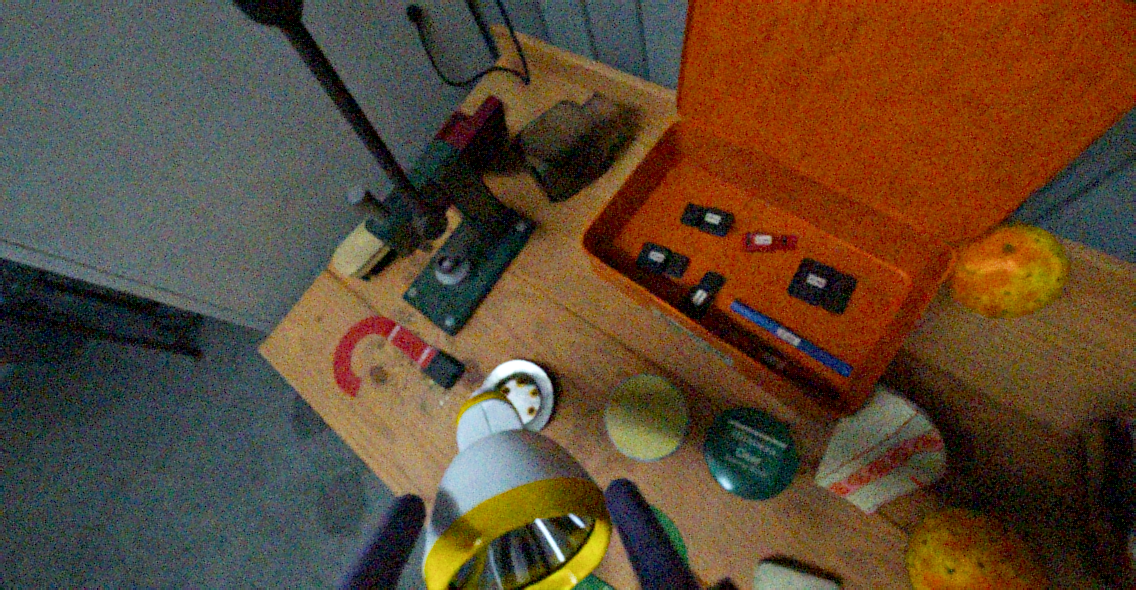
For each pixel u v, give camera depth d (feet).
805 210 1.588
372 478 4.682
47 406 6.083
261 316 2.134
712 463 1.436
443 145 1.478
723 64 1.379
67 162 1.361
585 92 2.119
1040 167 1.026
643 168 1.645
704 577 1.367
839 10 1.077
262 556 4.669
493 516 0.582
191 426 5.429
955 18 0.947
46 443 5.865
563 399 1.650
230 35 1.520
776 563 1.300
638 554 0.494
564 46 2.082
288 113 1.785
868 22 1.055
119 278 1.617
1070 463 1.260
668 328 1.650
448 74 2.293
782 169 1.486
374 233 1.434
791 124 1.365
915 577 1.101
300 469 4.905
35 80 1.233
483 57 2.417
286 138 1.826
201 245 1.772
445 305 1.847
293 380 1.948
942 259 1.315
